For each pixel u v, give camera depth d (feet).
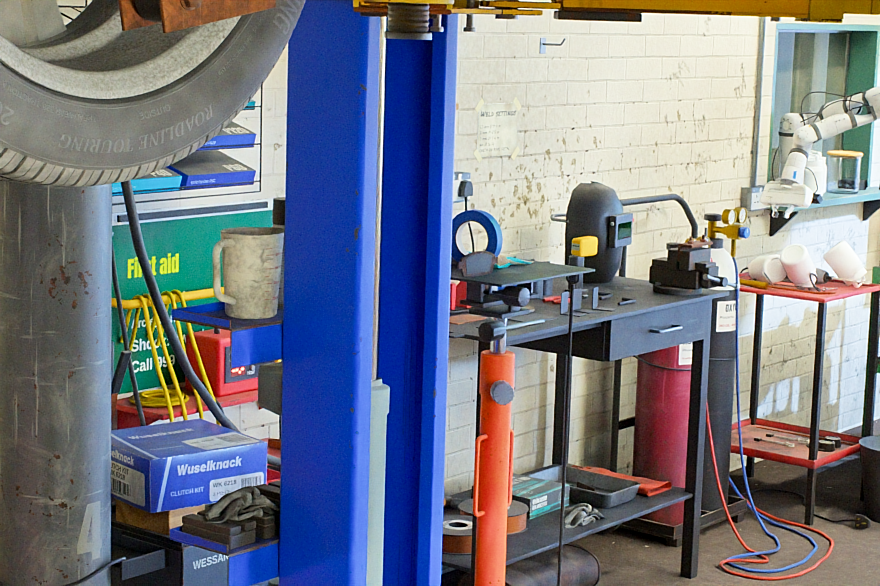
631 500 18.290
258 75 5.877
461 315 16.432
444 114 10.672
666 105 20.930
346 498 10.481
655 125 20.798
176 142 5.634
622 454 21.102
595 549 19.673
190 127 5.665
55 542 11.994
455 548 16.325
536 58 18.857
